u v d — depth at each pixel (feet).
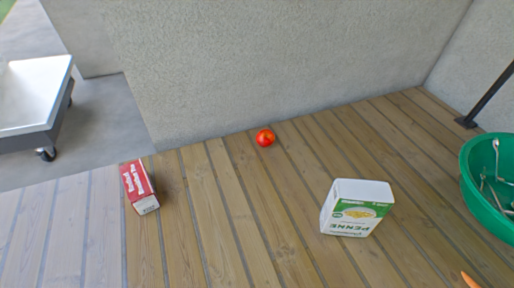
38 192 2.464
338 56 3.047
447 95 3.911
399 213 2.382
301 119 3.272
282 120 3.468
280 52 2.686
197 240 2.172
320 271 2.020
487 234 2.257
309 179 2.629
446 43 3.692
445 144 3.012
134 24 1.979
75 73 8.649
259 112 3.188
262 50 2.584
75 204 2.384
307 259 2.082
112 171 2.652
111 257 2.064
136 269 2.005
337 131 3.131
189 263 2.043
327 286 1.948
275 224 2.285
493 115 3.415
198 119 2.886
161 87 2.436
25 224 2.241
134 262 2.041
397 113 3.392
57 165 5.956
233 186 2.553
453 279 1.998
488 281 1.993
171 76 2.398
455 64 3.688
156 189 2.512
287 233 2.229
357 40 2.987
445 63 3.814
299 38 2.656
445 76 3.864
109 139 6.562
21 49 9.719
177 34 2.155
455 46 3.625
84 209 2.350
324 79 3.228
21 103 5.494
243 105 3.003
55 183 2.538
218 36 2.305
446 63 3.801
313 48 2.818
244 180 2.606
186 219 2.302
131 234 2.197
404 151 2.923
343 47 2.978
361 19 2.796
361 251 2.134
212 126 3.044
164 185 2.546
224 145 2.935
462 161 2.284
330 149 2.923
